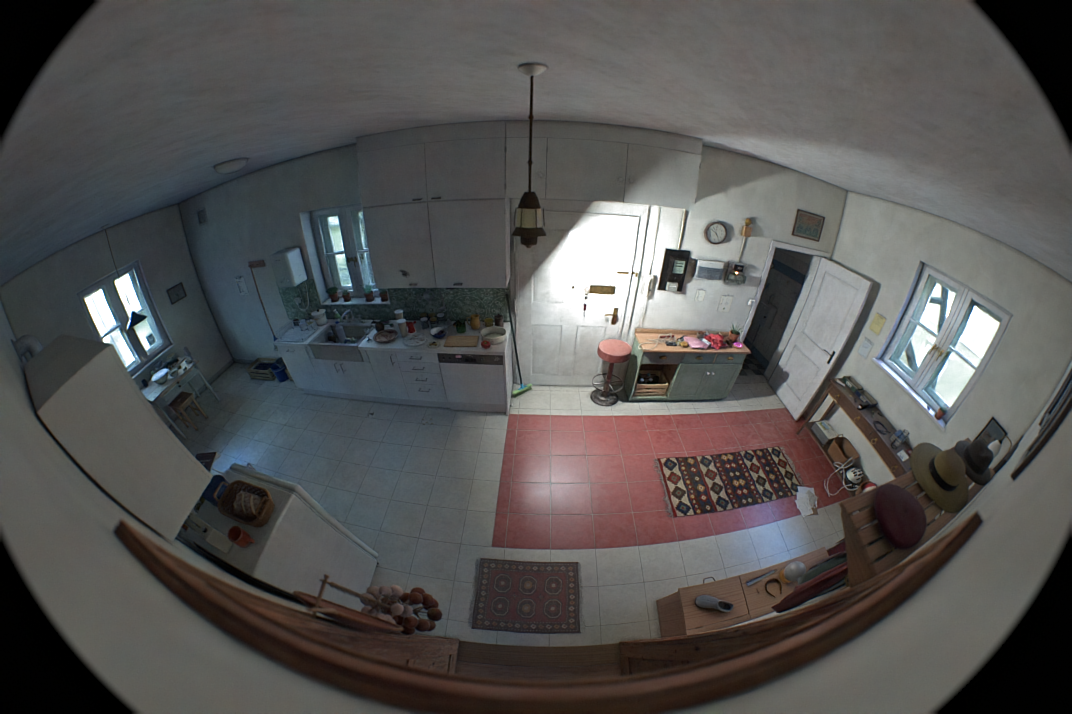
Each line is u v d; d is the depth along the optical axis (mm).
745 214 2481
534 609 1506
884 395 1844
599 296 3035
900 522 354
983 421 672
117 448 307
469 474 2561
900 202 1418
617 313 3131
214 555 657
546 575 1747
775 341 3765
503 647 1238
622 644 1186
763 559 1628
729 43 418
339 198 2506
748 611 1032
